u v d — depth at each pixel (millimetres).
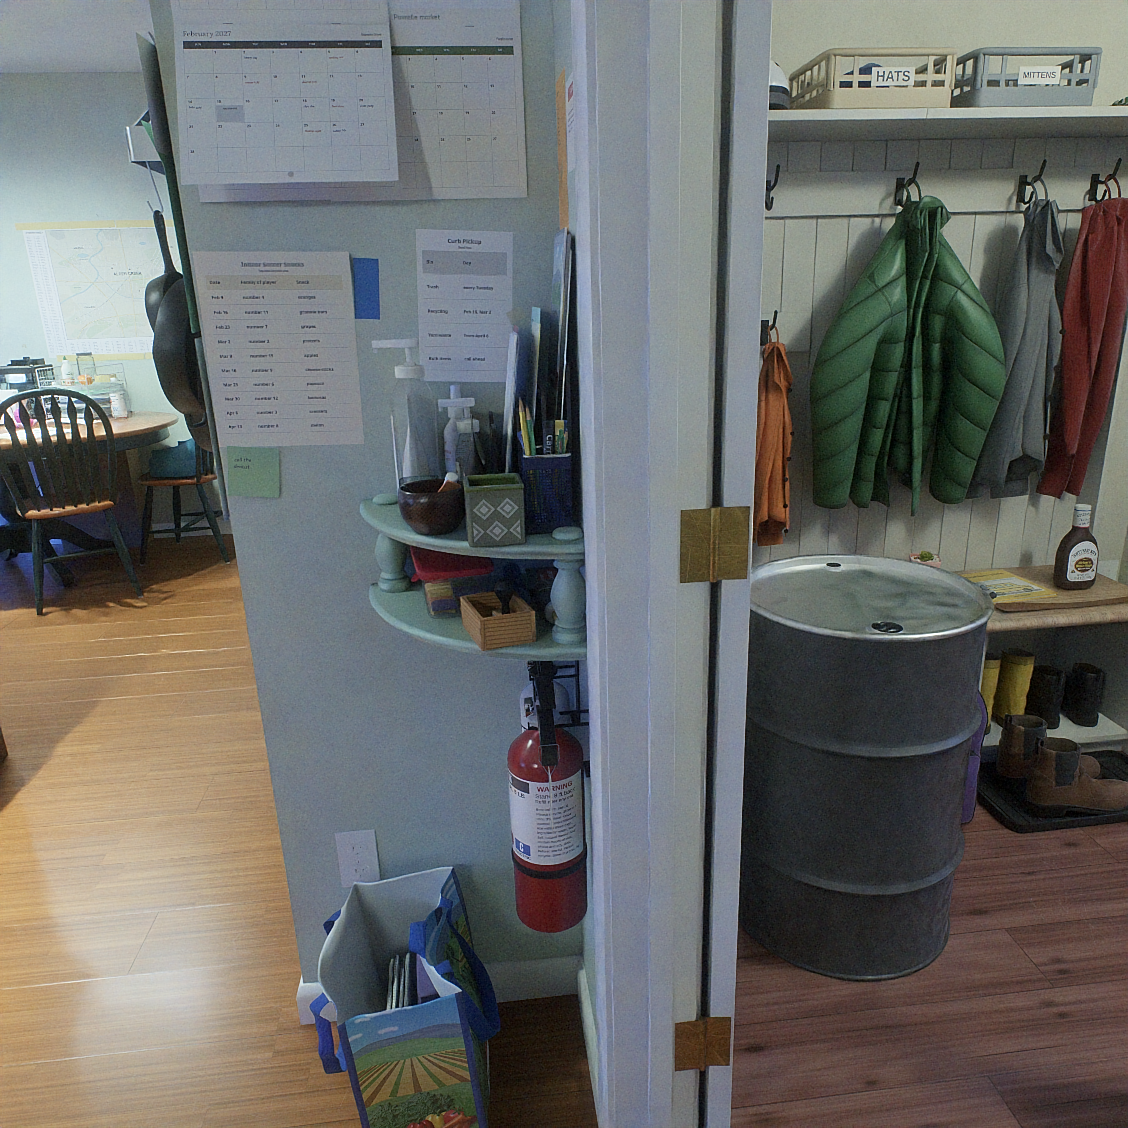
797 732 1560
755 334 929
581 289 923
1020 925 1788
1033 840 2056
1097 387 2358
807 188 2178
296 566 1347
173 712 2840
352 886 1491
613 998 1185
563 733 1201
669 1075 1225
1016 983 1641
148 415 4452
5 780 2462
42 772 2499
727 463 973
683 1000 1200
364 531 1342
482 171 1203
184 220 1182
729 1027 1222
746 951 1742
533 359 1181
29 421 3563
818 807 1578
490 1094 1448
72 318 4579
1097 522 2482
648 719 1055
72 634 3546
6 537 4240
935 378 2234
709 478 986
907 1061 1485
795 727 1562
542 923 1240
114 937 1836
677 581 1007
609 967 1174
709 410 962
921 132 2090
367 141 1121
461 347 1274
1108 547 2625
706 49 839
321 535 1337
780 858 1663
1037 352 2215
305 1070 1505
